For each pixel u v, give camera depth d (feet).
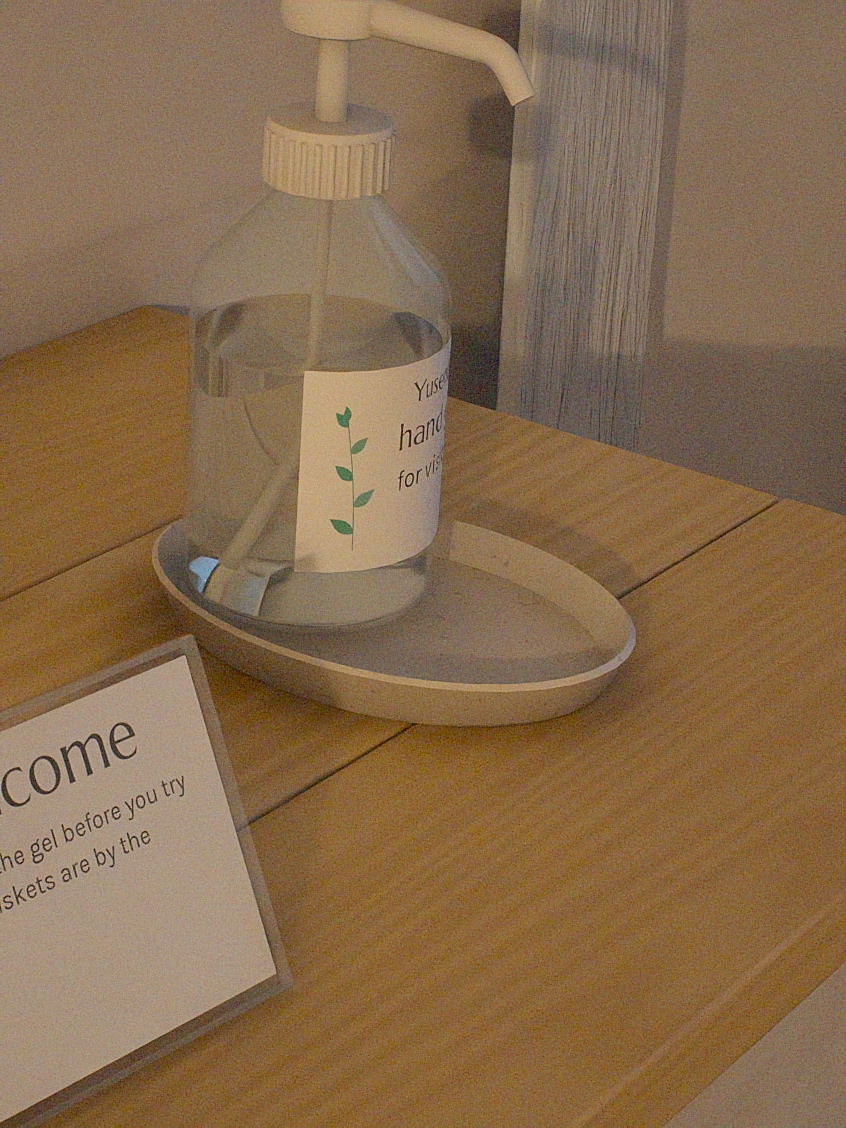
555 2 3.819
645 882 2.296
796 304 5.064
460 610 2.704
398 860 2.303
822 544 2.945
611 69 3.989
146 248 3.468
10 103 3.189
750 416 5.032
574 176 3.980
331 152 2.496
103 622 2.671
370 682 2.498
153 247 3.479
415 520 2.620
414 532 2.624
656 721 2.556
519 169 3.894
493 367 4.240
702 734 2.539
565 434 3.183
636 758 2.489
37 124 3.237
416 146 3.902
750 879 2.310
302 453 2.541
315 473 2.549
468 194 4.048
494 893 2.265
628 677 2.634
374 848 2.318
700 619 2.759
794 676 2.657
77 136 3.302
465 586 2.754
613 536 2.931
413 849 2.321
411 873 2.285
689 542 2.930
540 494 3.021
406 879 2.276
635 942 2.211
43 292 3.329
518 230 3.925
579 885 2.285
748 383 4.988
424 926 2.213
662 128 4.155
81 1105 1.967
